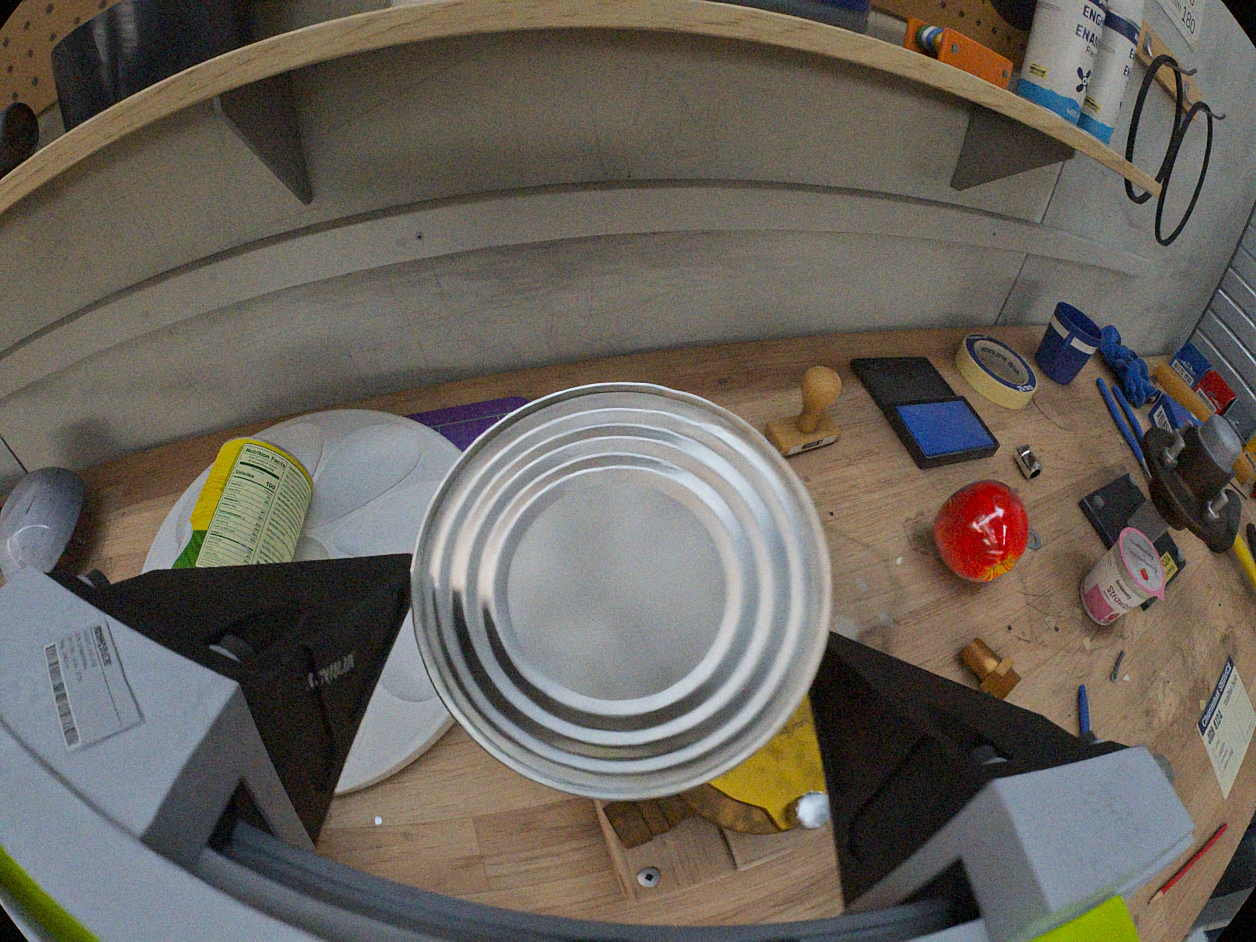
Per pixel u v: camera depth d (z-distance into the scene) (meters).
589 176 0.370
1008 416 0.489
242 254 0.301
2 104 0.102
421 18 0.149
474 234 0.358
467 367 0.475
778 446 0.419
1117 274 0.624
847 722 0.081
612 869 0.228
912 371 0.516
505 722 0.088
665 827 0.182
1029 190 0.459
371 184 0.321
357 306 0.392
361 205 0.331
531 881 0.221
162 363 0.351
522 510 0.097
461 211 0.341
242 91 0.172
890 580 0.354
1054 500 0.412
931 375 0.516
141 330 0.301
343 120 0.277
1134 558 0.286
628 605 0.092
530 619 0.093
